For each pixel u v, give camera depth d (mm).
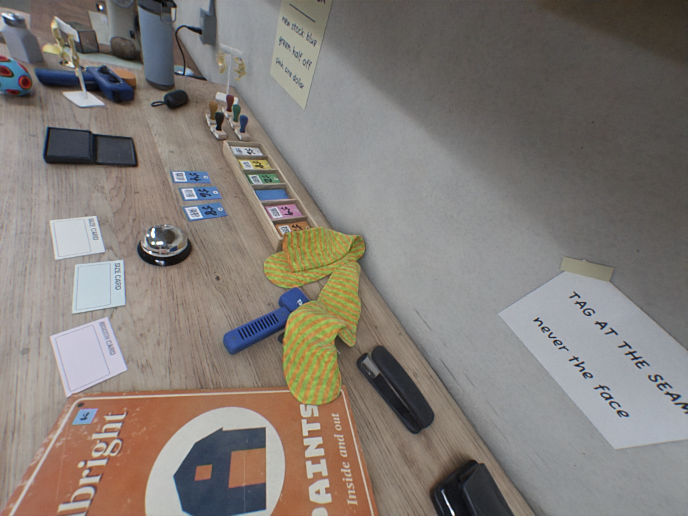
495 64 380
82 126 648
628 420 333
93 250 462
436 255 505
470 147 425
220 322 461
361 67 569
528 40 347
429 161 484
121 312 417
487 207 420
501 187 400
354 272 619
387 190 571
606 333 335
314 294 570
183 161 696
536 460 427
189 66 1413
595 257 332
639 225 299
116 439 311
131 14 1235
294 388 419
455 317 496
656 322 301
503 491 446
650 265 298
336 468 354
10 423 303
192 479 302
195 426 345
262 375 430
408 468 418
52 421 316
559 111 335
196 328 441
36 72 671
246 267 553
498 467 469
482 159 414
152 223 541
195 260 521
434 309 529
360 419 440
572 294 355
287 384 426
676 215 278
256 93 966
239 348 424
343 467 358
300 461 349
